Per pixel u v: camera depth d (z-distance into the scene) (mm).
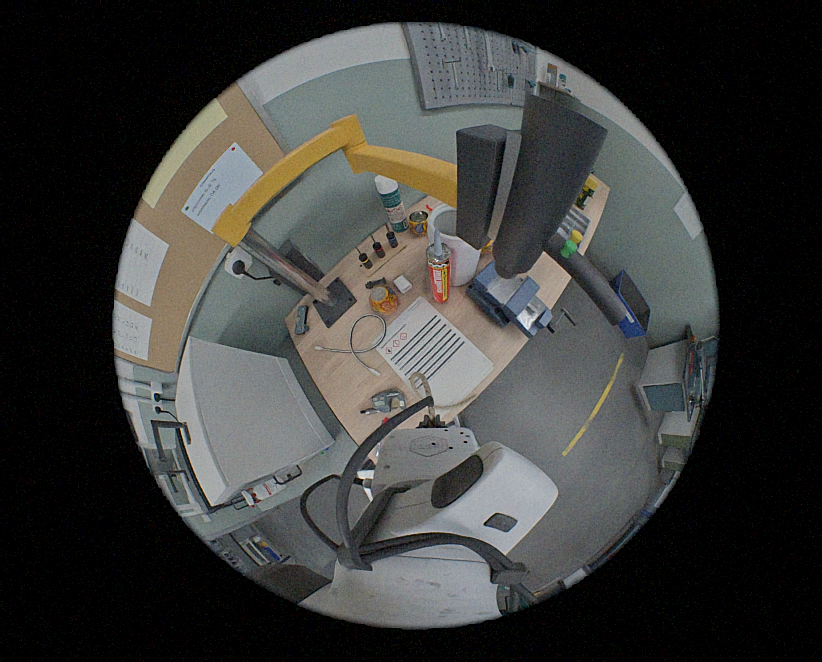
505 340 482
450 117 374
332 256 619
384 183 421
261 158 188
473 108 354
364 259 548
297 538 907
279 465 280
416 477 97
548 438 1035
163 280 124
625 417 840
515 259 183
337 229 545
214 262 263
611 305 112
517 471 55
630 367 966
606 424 904
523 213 124
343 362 540
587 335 1179
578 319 1232
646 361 889
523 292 404
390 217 564
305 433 457
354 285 607
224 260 297
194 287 238
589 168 53
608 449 805
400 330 534
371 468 498
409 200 654
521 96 280
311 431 488
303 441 422
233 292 381
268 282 477
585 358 1136
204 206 149
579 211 526
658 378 591
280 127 157
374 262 607
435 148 488
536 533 687
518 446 1073
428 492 67
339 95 162
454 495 54
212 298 319
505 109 382
